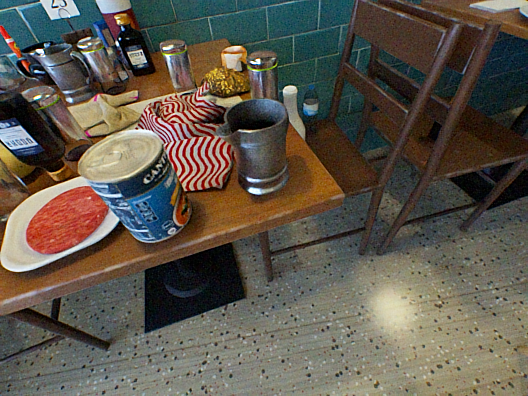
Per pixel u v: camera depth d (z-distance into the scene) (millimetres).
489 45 471
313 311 959
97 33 710
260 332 926
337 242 1147
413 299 956
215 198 369
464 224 1103
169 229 320
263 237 791
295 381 820
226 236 334
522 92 1615
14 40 716
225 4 810
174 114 443
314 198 353
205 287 1043
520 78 1513
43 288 297
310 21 925
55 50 602
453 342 854
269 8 856
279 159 335
